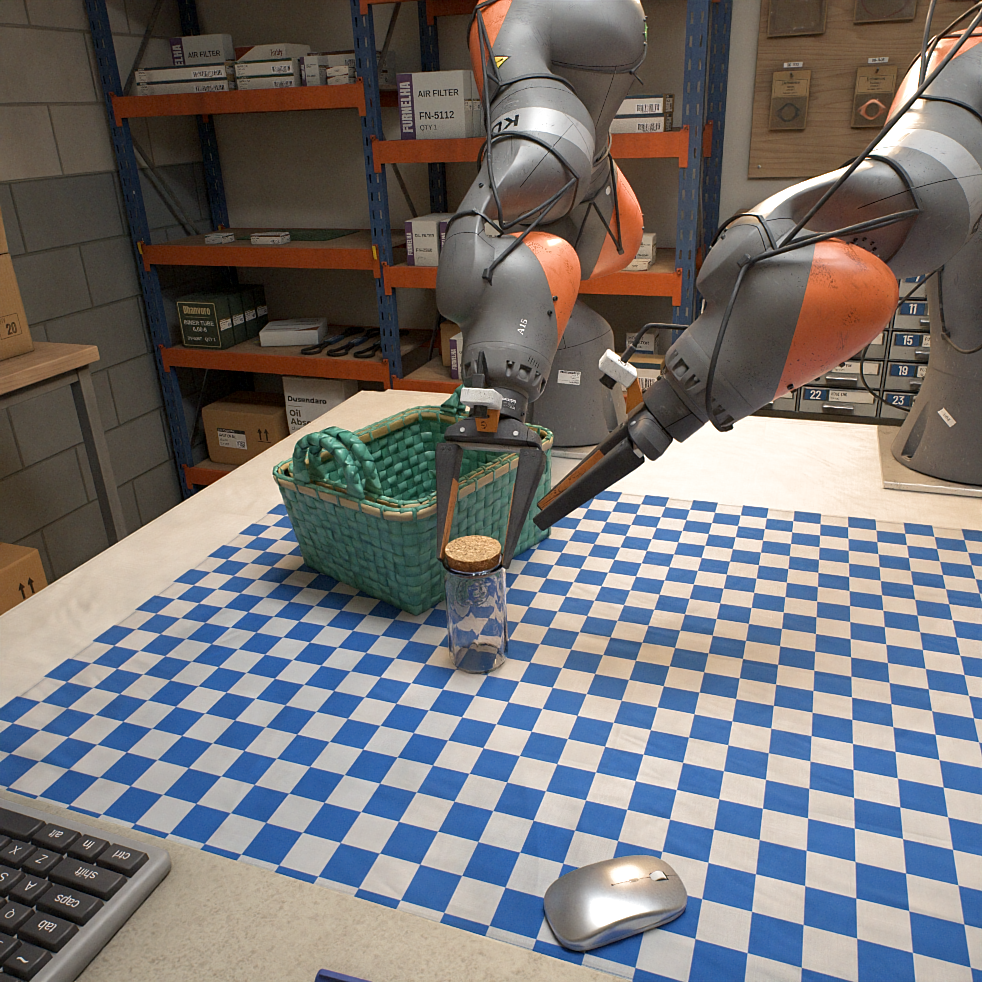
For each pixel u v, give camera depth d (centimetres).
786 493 137.3
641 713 89.1
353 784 81.3
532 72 104.5
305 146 307.4
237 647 103.2
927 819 74.7
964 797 76.8
